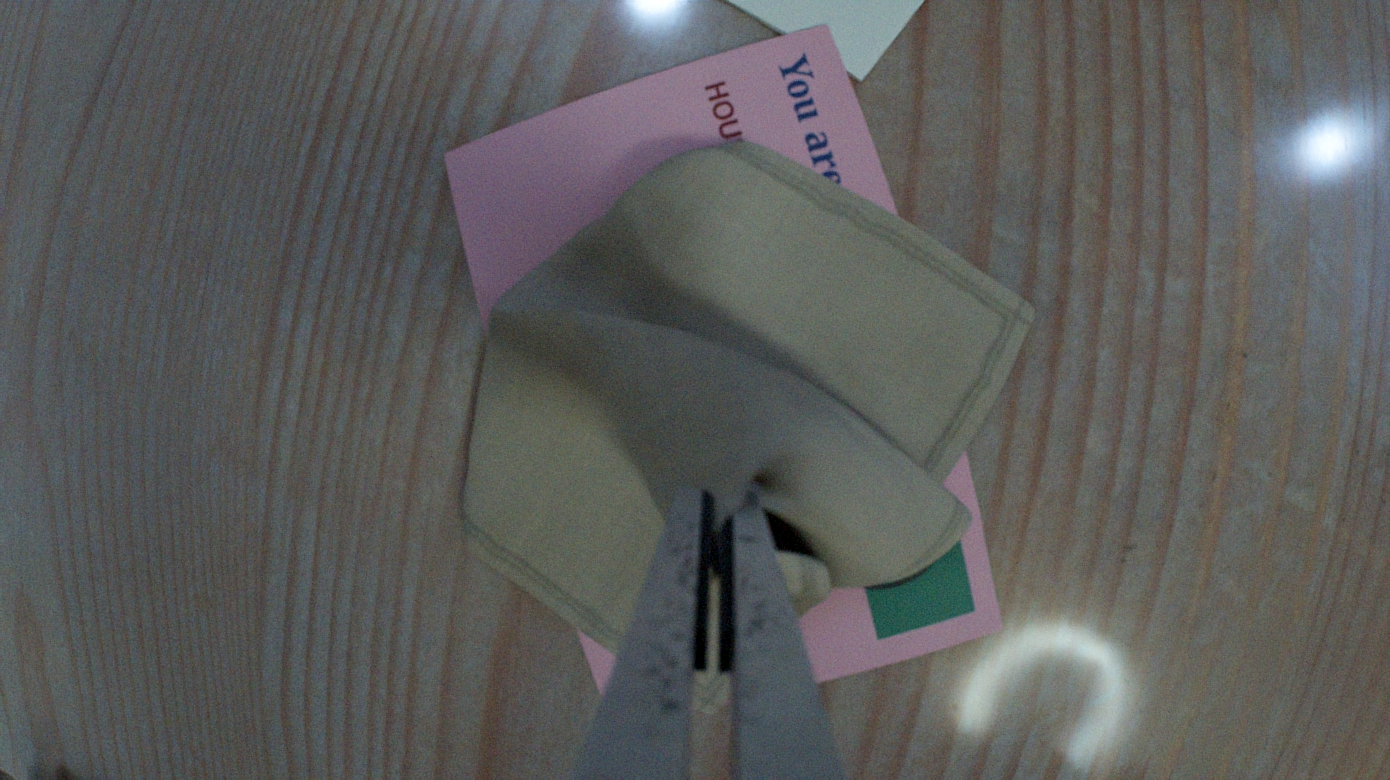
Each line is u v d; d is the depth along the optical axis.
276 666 0.170
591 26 0.154
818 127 0.145
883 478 0.117
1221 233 0.138
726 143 0.142
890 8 0.144
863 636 0.148
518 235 0.154
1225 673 0.140
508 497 0.152
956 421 0.143
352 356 0.163
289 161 0.164
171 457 0.172
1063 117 0.142
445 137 0.159
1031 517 0.146
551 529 0.153
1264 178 0.136
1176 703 0.142
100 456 0.177
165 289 0.171
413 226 0.160
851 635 0.148
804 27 0.146
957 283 0.143
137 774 0.182
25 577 0.186
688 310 0.144
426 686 0.164
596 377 0.129
